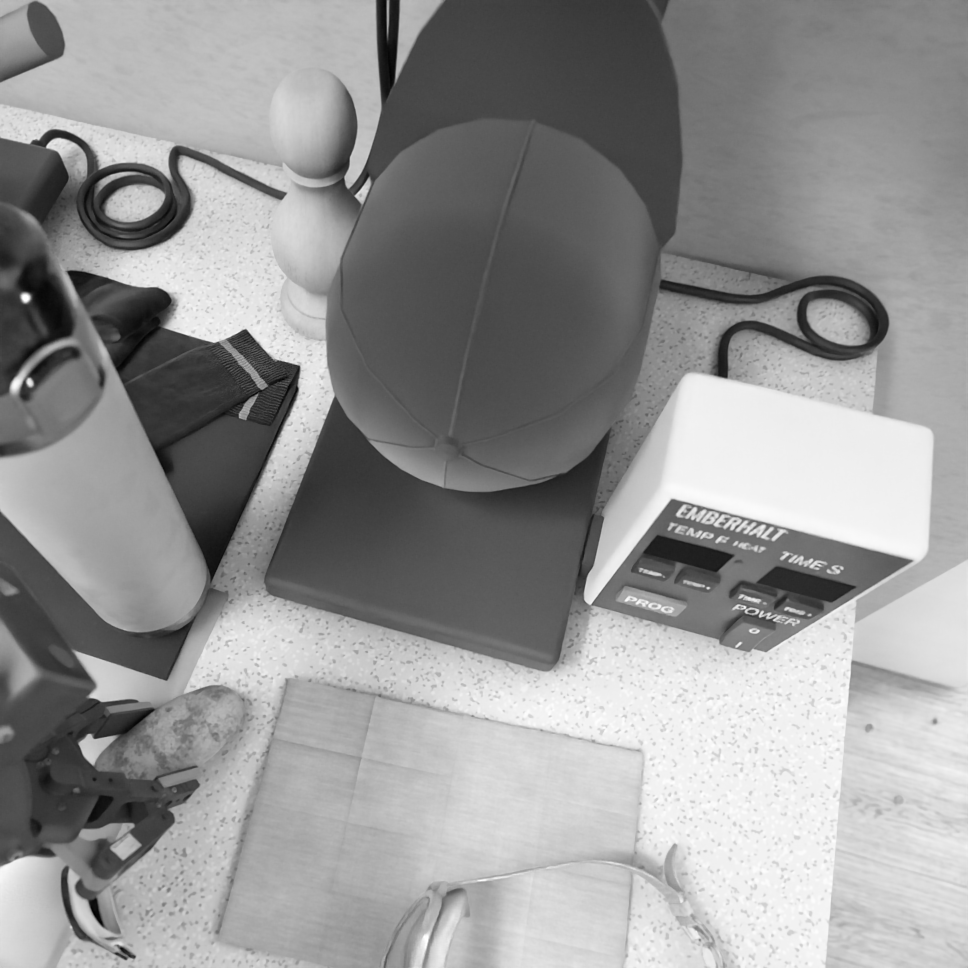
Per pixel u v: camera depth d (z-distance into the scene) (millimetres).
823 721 450
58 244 573
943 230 508
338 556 447
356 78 528
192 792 406
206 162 599
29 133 613
